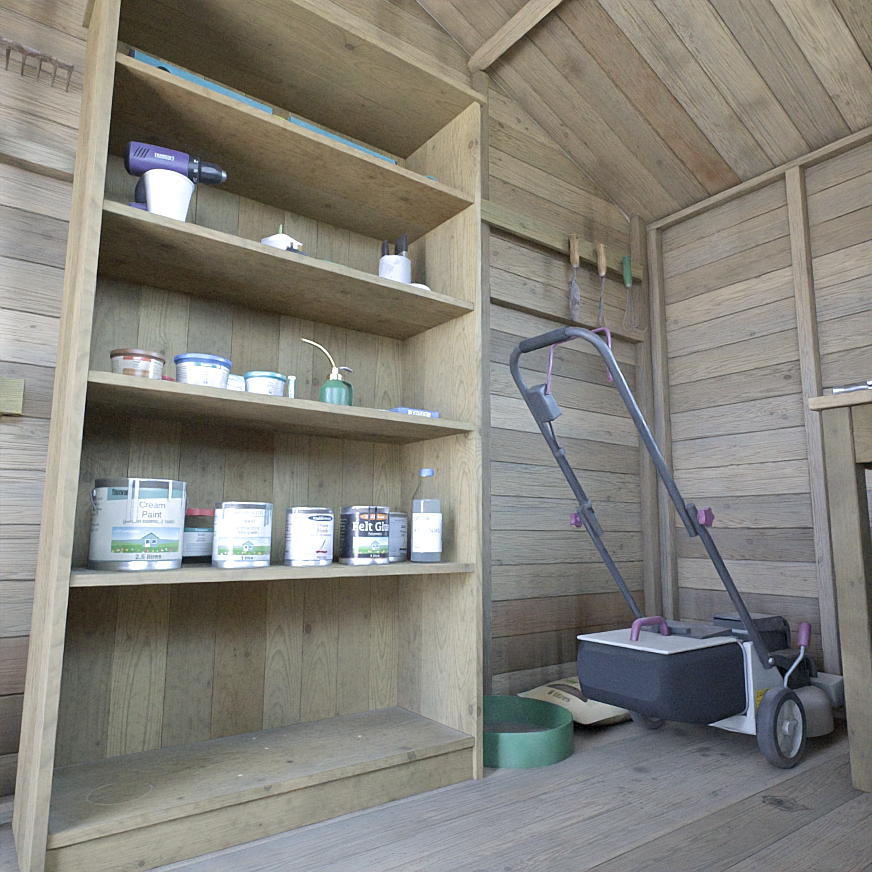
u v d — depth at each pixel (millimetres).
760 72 1957
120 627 1315
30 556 1290
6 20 1374
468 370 1563
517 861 1059
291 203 1613
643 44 1990
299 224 1667
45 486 1250
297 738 1403
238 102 1258
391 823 1195
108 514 1112
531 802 1293
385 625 1683
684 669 1395
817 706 1638
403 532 1578
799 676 1649
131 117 1282
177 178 1181
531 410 1589
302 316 1620
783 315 2192
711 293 2419
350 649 1616
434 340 1693
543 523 2157
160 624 1361
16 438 1298
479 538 1489
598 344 1346
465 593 1495
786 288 2193
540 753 1495
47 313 1356
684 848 1107
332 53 1484
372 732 1449
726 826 1192
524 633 2051
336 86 1594
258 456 1531
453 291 1644
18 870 1021
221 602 1441
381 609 1682
